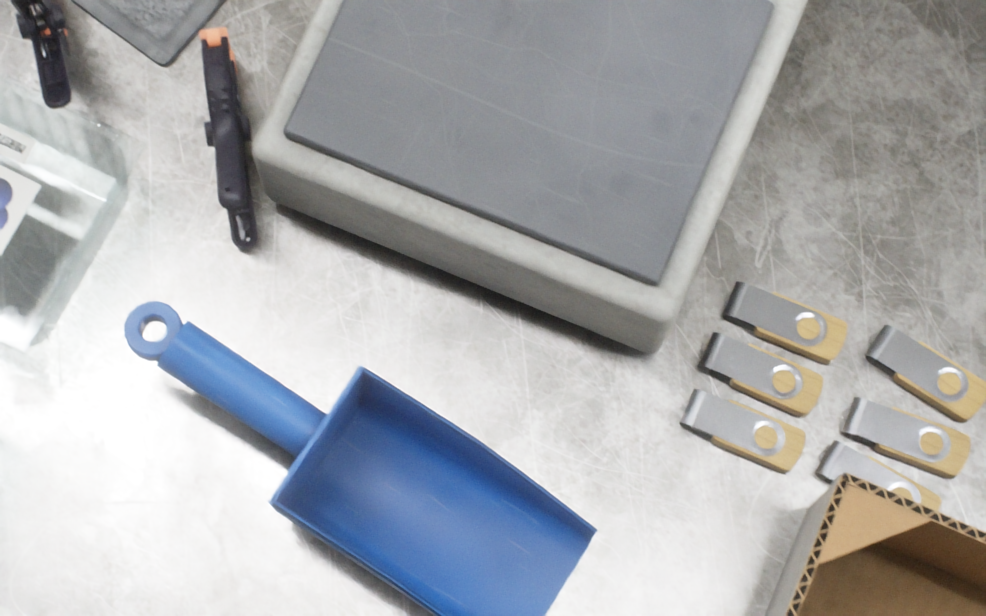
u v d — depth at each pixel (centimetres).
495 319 98.7
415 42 92.9
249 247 98.8
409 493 96.4
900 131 101.1
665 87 92.5
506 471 93.1
